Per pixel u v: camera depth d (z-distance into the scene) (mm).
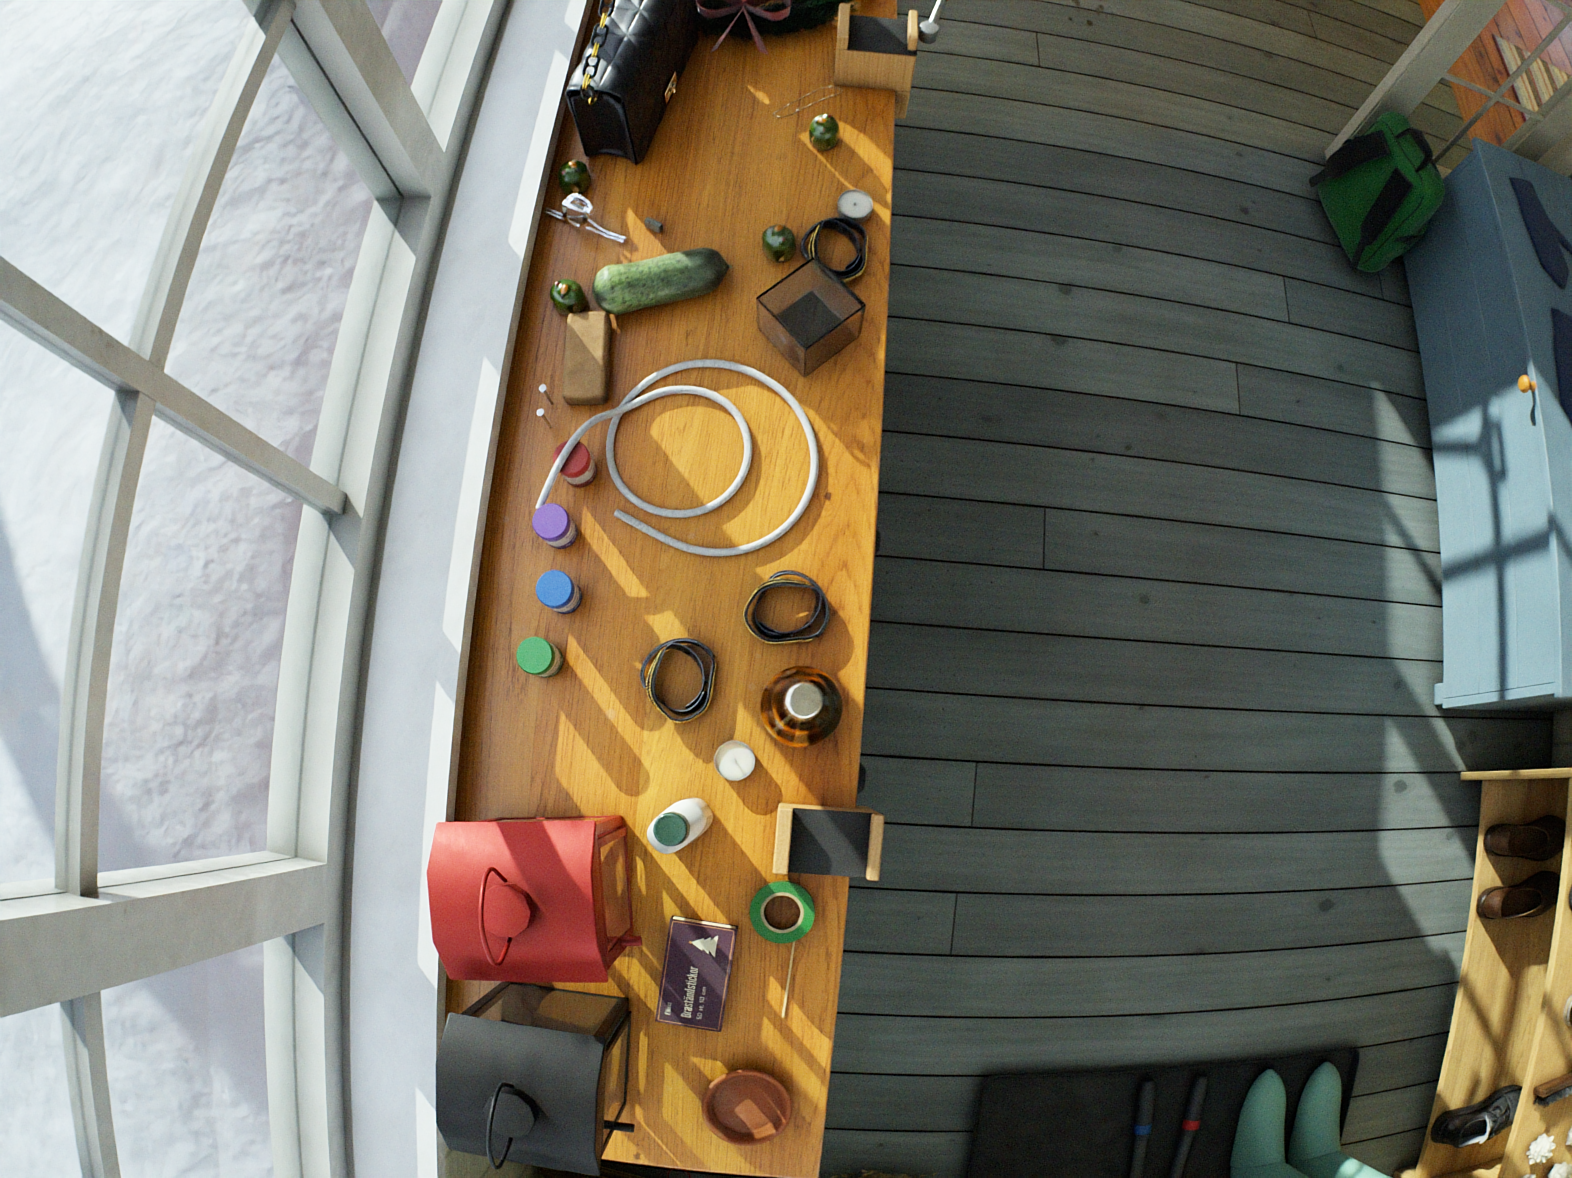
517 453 1034
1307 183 1969
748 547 1007
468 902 760
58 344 471
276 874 763
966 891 1728
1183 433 1864
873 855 866
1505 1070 1525
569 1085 735
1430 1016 1652
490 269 1015
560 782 978
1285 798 1744
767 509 1021
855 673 993
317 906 844
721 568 1011
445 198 1023
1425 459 1855
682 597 1007
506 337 1001
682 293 1028
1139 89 2007
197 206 586
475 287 1011
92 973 484
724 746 970
